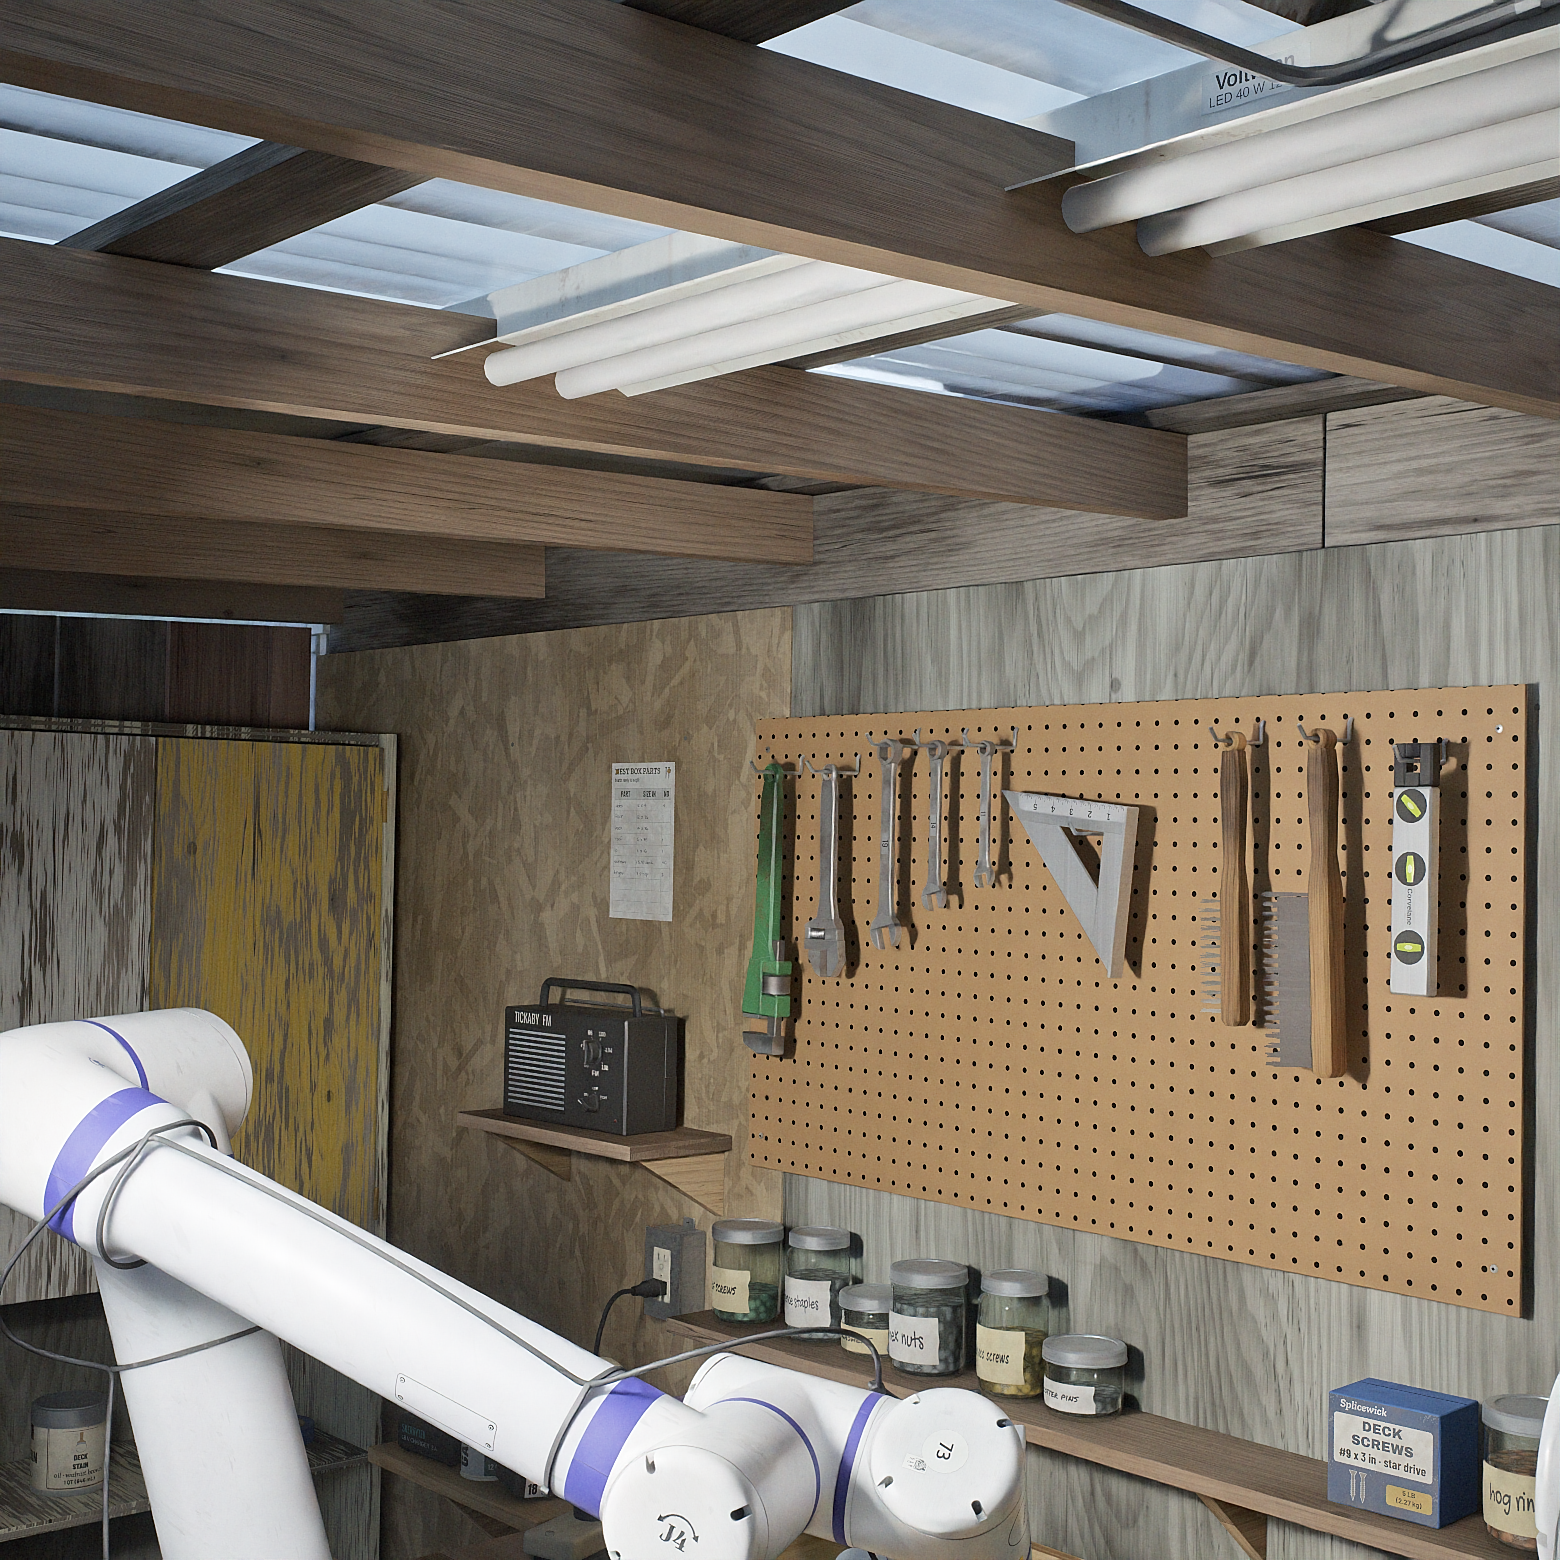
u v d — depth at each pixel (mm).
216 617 3422
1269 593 2123
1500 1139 1892
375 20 902
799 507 2669
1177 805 2174
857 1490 1353
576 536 2435
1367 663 2035
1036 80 1231
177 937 3051
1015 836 2341
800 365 1862
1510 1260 1882
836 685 2600
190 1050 1591
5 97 1195
